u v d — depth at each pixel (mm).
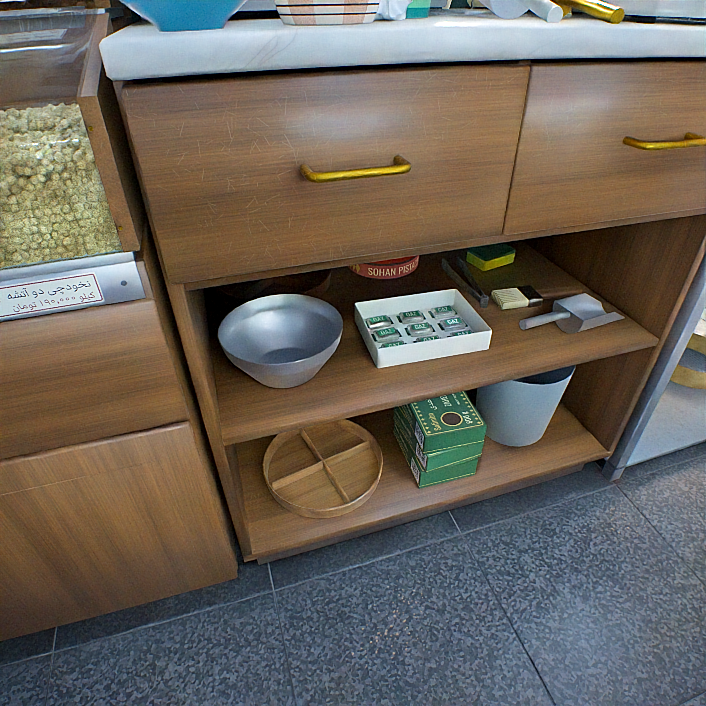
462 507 1061
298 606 891
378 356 783
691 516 1028
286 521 916
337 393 750
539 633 845
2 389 502
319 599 902
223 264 507
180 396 578
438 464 937
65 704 758
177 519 699
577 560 956
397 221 539
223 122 428
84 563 695
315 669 804
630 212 635
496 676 791
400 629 856
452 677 791
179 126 419
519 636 842
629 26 478
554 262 1097
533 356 819
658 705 747
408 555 972
